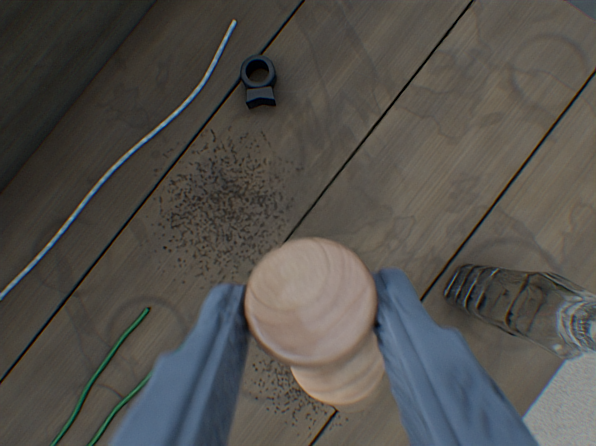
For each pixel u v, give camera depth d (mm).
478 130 414
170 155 427
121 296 419
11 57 341
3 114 371
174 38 437
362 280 96
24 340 420
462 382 64
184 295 416
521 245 403
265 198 419
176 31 438
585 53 415
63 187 430
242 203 420
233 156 424
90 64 420
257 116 426
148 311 413
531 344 396
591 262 399
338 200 415
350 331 91
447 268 406
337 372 137
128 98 434
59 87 405
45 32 352
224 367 81
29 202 431
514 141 411
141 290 418
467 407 58
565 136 409
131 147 430
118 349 415
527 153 410
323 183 417
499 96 415
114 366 414
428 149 415
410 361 72
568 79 413
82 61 408
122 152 430
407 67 422
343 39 428
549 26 418
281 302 97
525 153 410
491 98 416
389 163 416
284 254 103
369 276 97
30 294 423
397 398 78
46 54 367
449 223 408
